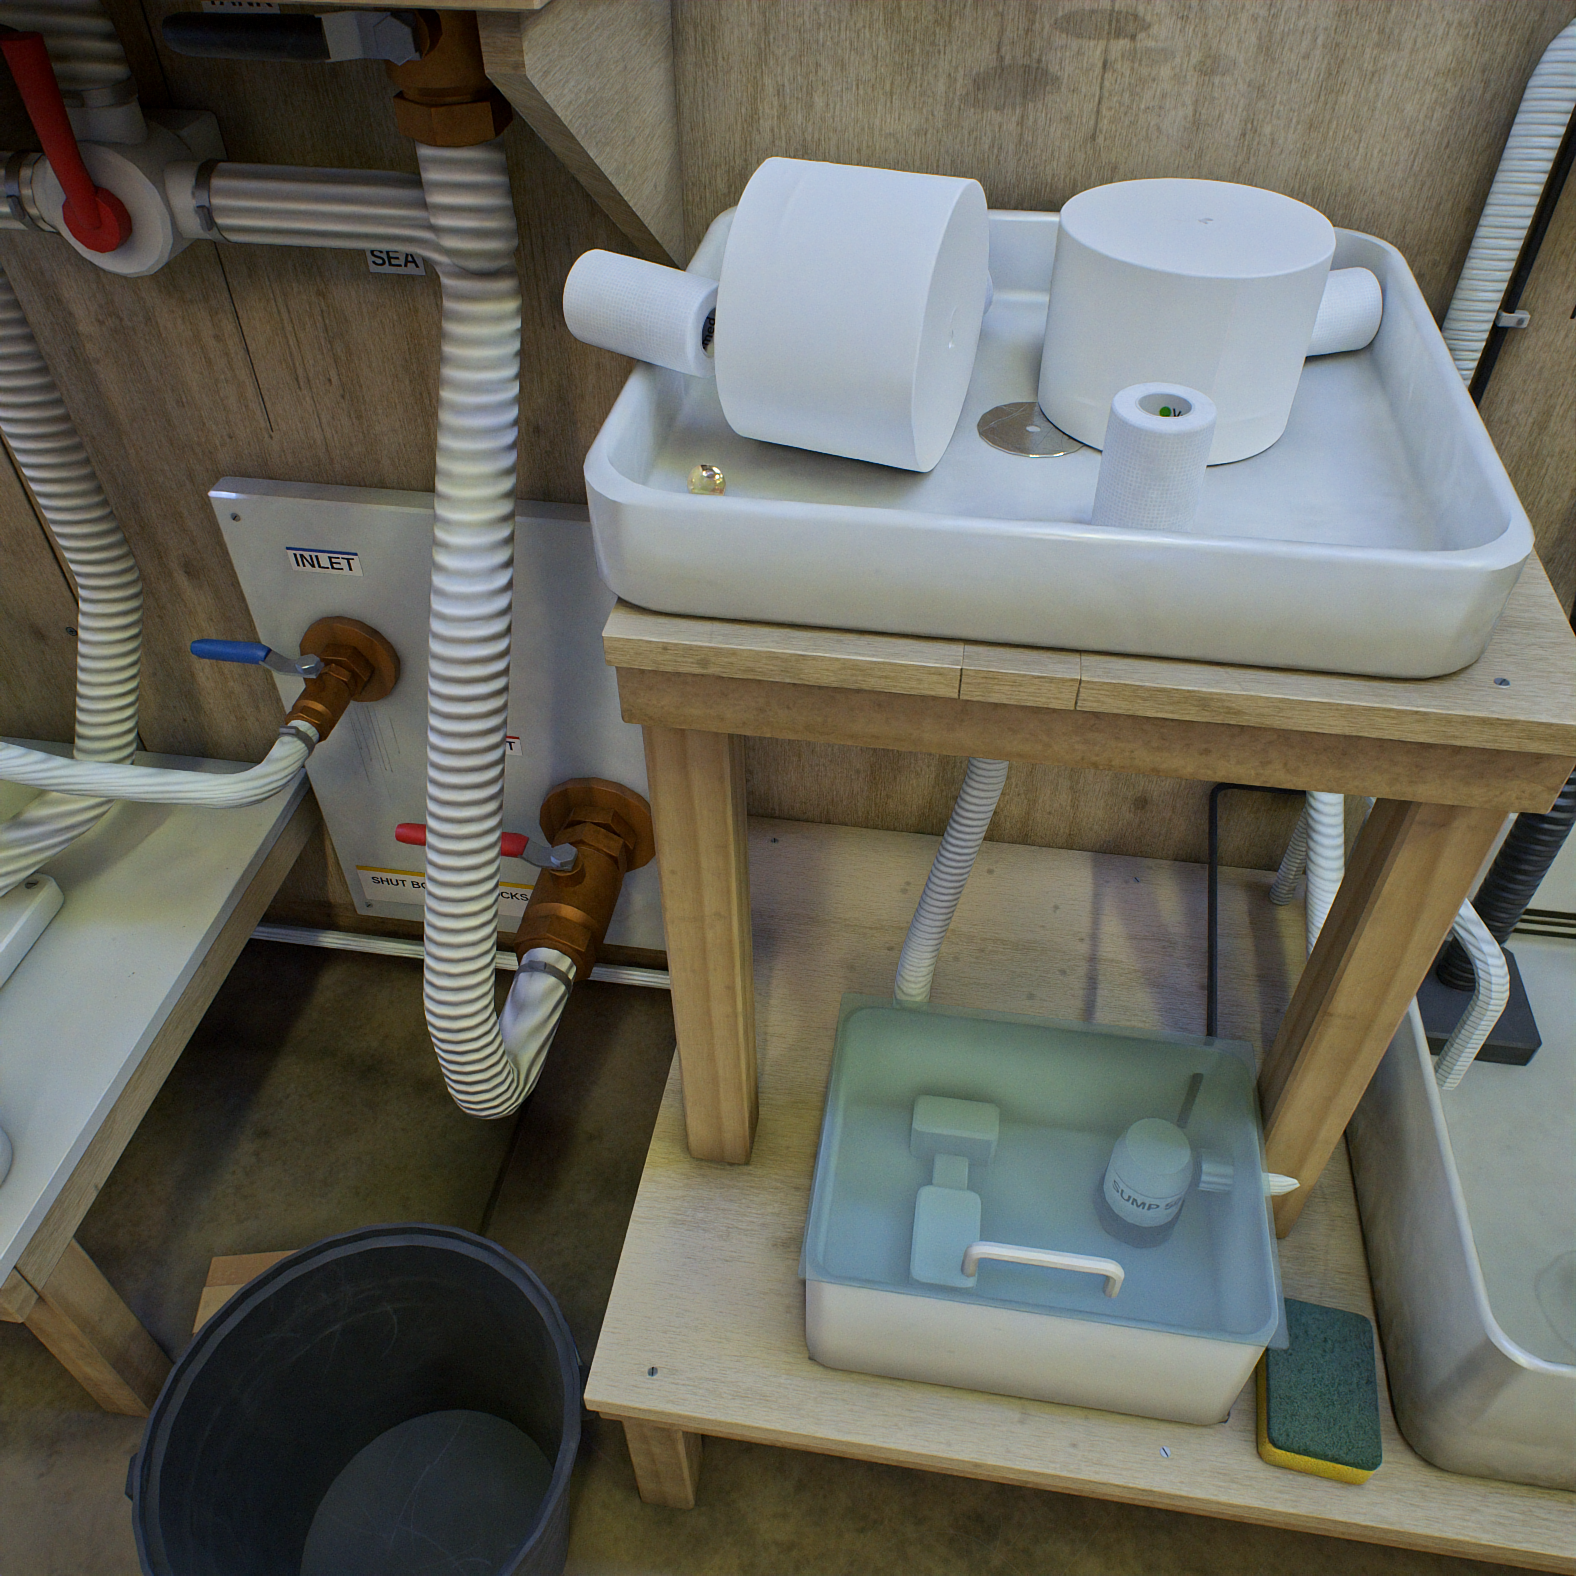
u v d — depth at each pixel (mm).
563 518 982
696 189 826
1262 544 518
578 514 986
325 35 605
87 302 948
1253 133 755
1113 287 617
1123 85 749
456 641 728
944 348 612
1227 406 636
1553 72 678
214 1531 900
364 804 1234
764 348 590
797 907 1122
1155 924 1106
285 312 929
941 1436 806
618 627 581
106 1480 1070
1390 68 723
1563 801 872
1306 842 964
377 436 988
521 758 1159
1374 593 521
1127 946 1089
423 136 663
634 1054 1372
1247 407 640
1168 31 727
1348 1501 778
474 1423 1096
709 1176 936
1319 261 605
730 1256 892
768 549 551
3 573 1144
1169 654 557
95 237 782
